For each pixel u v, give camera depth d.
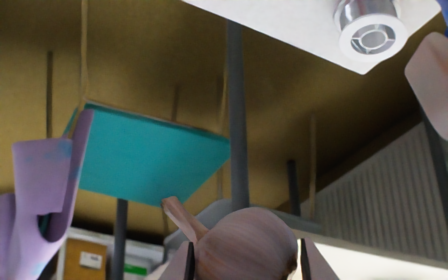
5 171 2.387
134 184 1.537
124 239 1.769
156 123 1.304
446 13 0.248
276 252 0.255
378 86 1.918
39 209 1.035
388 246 1.846
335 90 1.937
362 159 2.231
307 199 2.486
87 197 2.589
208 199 2.609
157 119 1.326
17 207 1.078
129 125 1.302
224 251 0.250
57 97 1.954
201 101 1.986
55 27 1.663
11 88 1.906
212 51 1.769
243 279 0.246
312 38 0.486
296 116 2.066
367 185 2.024
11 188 2.518
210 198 2.601
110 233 2.931
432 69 0.214
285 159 2.318
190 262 0.256
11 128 2.111
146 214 2.739
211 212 1.685
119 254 1.735
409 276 1.353
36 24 1.649
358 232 1.998
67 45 1.732
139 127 1.309
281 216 1.716
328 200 2.202
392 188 1.917
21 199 1.066
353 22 0.428
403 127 2.068
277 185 2.503
